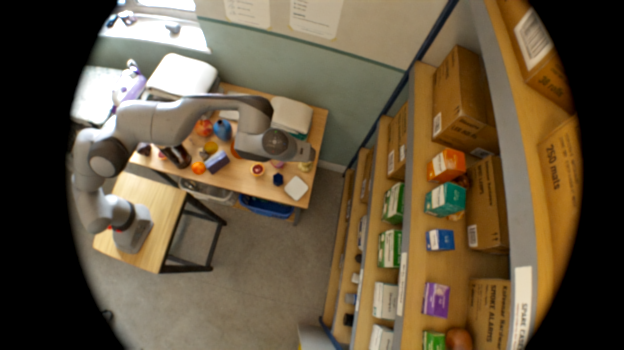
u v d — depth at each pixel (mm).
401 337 578
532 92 413
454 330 564
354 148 1784
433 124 838
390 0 788
